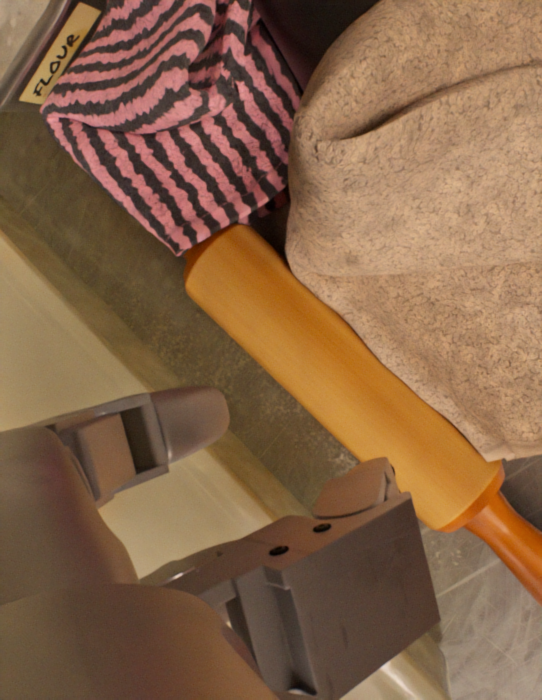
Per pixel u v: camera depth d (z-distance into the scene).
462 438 0.259
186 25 0.218
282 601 0.102
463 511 0.253
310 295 0.272
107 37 0.279
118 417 0.172
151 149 0.278
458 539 0.301
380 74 0.176
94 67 0.276
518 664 0.301
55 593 0.064
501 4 0.186
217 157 0.281
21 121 0.345
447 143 0.184
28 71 0.279
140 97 0.242
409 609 0.115
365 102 0.179
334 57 0.184
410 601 0.116
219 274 0.271
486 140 0.191
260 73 0.267
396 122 0.171
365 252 0.223
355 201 0.191
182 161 0.279
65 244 0.349
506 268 0.250
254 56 0.266
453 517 0.254
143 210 0.272
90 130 0.285
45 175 0.345
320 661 0.102
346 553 0.107
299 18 0.209
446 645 0.313
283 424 0.322
